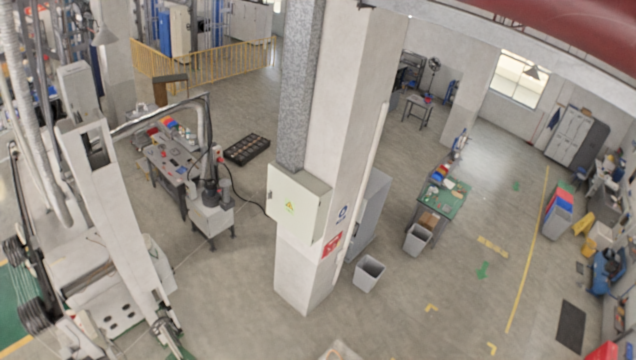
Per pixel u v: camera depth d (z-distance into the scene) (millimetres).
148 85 8855
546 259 5124
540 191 6939
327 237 3029
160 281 2797
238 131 7302
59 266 2259
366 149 2702
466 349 3699
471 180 6905
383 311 4133
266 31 12056
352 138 2381
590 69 983
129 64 6125
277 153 2690
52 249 2148
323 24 1987
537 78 3681
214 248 4608
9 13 1103
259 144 6735
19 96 1349
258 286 4240
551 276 4791
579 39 197
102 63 5921
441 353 3653
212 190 4198
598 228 5404
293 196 2680
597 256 4790
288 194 2717
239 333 3648
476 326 3991
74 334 1814
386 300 4280
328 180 2581
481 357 3596
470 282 4630
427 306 4240
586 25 181
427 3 1359
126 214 2137
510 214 6091
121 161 5930
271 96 8976
